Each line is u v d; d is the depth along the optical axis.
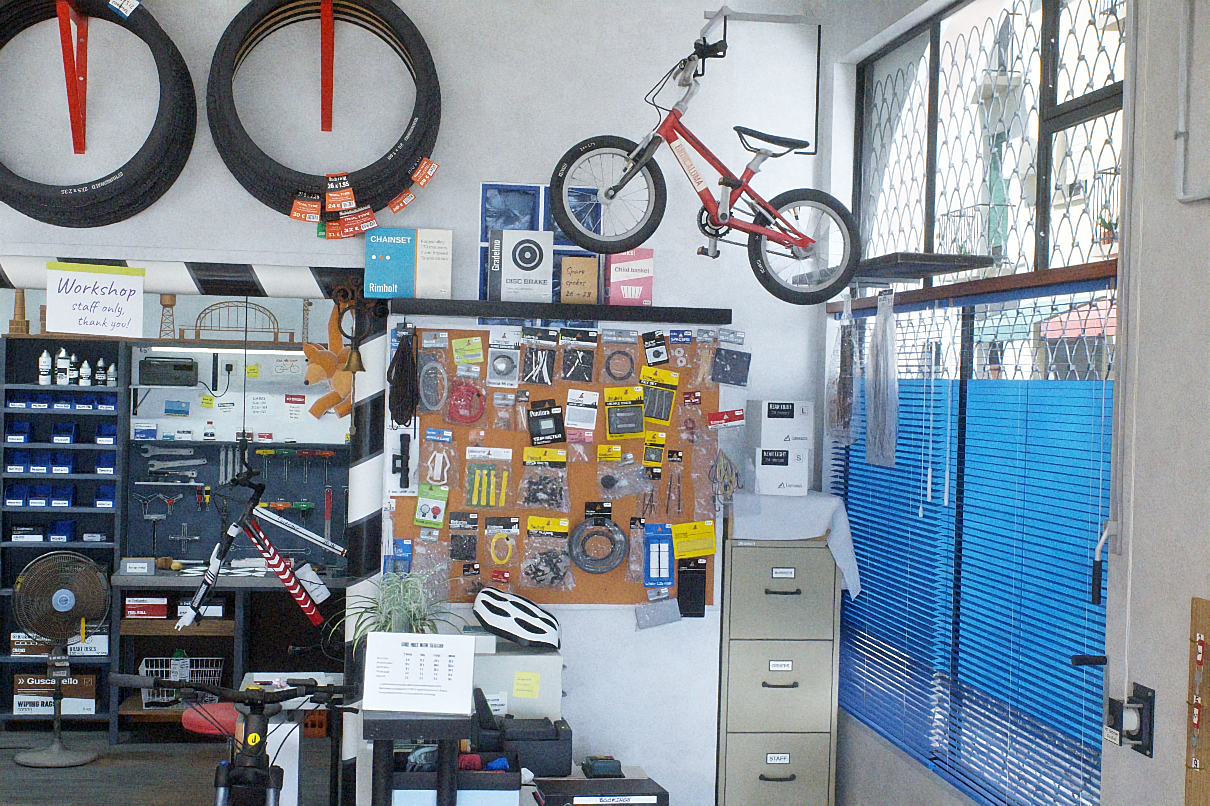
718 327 5.868
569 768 4.689
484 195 5.758
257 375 9.124
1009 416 4.880
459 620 5.763
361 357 5.669
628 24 5.804
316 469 9.161
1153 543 3.766
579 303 5.628
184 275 5.576
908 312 5.626
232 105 5.210
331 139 5.672
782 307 6.574
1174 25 3.729
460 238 5.739
